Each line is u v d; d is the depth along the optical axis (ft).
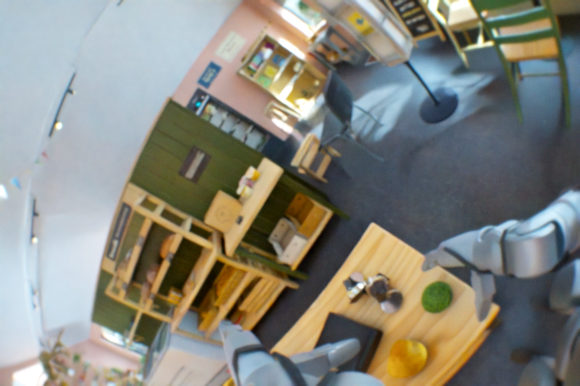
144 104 11.205
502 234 0.485
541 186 1.836
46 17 3.724
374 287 1.370
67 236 9.742
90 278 12.781
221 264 7.059
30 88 4.757
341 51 11.193
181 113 5.738
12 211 5.634
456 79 4.408
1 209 4.936
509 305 1.647
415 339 1.012
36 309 7.584
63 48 5.289
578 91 1.119
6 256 5.421
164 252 5.861
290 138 14.432
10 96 3.967
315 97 14.042
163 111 5.578
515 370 0.963
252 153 6.557
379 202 5.317
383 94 7.407
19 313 6.184
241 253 5.341
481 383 1.276
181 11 9.311
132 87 9.843
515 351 1.134
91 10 5.340
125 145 11.482
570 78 1.266
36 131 5.905
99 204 11.486
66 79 6.084
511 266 0.419
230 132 12.690
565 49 1.230
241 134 14.066
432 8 3.415
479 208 2.881
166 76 11.419
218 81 13.186
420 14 5.207
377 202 5.380
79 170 9.172
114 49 7.608
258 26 12.863
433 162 4.307
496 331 1.609
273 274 6.538
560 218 0.296
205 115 12.914
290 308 6.009
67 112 7.103
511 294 1.705
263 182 5.482
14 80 3.845
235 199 6.316
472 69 3.940
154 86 11.103
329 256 5.907
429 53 5.817
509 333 1.405
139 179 5.813
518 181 2.293
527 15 0.947
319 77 14.394
